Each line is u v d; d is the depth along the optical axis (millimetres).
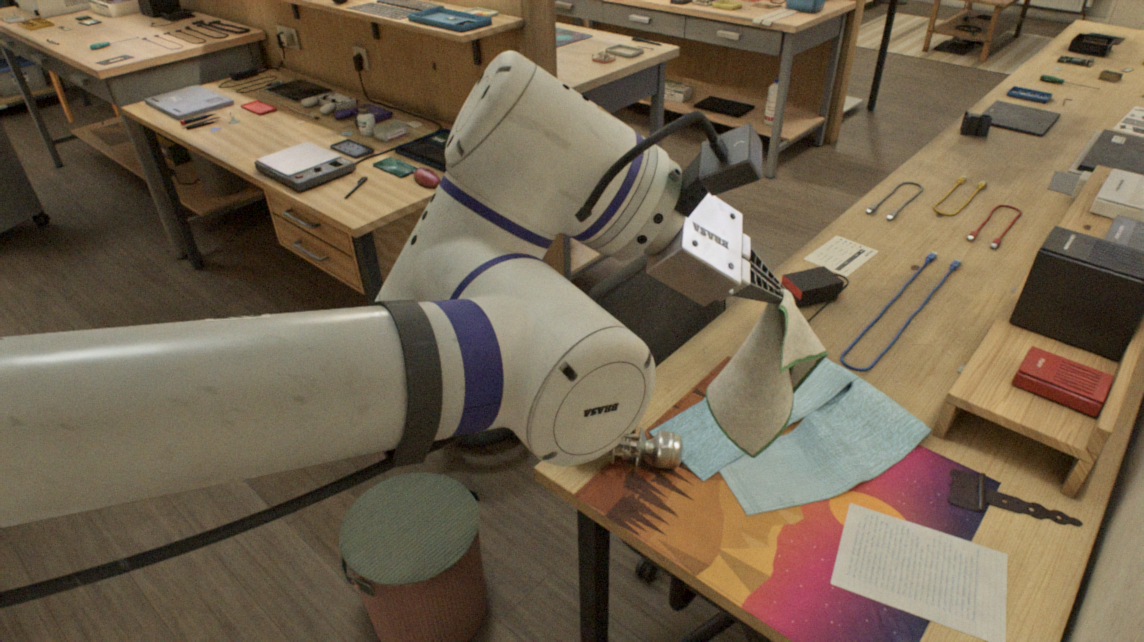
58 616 1796
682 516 1012
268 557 1939
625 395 456
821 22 3595
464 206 525
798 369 734
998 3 5229
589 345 423
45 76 5276
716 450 1108
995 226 1685
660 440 1057
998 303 1425
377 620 1638
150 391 319
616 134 540
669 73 4733
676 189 563
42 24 3305
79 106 5081
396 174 2156
